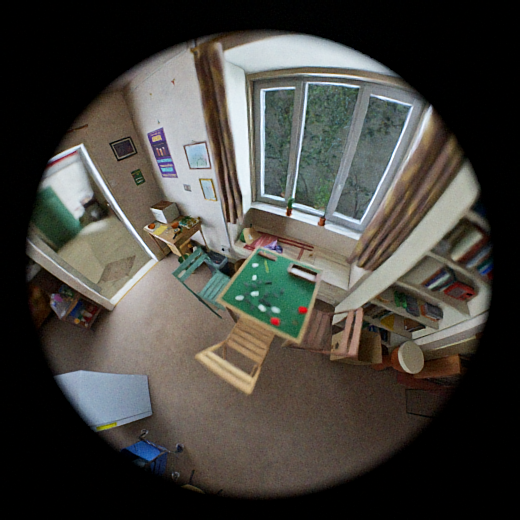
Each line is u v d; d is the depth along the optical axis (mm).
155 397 1072
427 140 331
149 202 1800
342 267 1648
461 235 446
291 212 1636
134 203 1598
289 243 1883
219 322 1677
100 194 3618
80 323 1234
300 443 849
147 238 1996
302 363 1361
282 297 1125
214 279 1538
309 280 1188
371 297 975
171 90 699
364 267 1071
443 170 373
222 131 804
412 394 944
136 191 1553
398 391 1010
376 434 782
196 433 897
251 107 1034
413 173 461
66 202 2646
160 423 908
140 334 1512
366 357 1200
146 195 1711
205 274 2154
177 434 865
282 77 762
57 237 2671
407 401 913
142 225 1839
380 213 718
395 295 979
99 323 1531
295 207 1735
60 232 2728
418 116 518
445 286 615
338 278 1545
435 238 472
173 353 1407
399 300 937
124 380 881
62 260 1226
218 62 438
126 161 1256
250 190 1761
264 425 979
